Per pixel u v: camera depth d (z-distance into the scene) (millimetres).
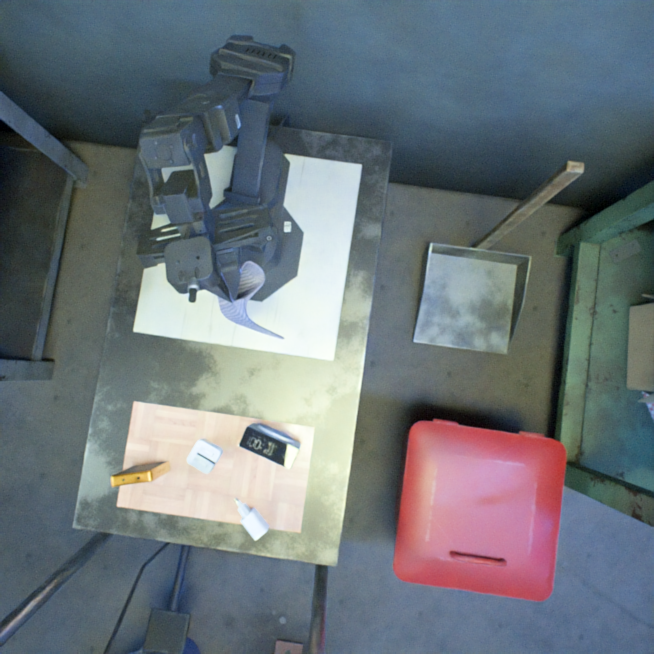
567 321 1596
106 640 1672
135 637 1672
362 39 1048
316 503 1192
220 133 675
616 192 1602
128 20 1092
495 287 1747
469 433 1308
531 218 1767
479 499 1287
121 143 1762
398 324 1743
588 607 1668
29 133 1444
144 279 1225
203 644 1669
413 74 1142
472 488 1289
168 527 1190
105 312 1754
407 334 1740
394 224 1769
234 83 782
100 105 1501
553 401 1719
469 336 1735
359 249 1236
